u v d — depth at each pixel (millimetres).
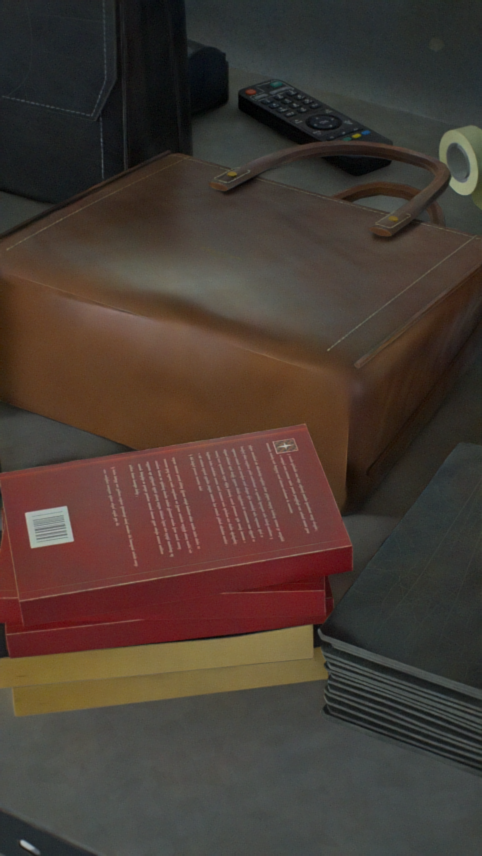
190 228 1224
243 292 1139
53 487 1009
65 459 1193
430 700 948
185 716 1000
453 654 950
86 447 1204
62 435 1215
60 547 968
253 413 1119
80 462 1026
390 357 1102
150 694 1008
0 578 978
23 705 997
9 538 976
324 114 1566
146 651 990
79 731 990
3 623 1003
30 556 964
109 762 971
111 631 976
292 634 994
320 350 1083
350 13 1899
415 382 1149
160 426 1167
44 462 1191
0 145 1458
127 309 1133
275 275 1163
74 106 1400
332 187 1498
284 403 1102
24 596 939
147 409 1165
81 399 1192
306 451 1025
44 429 1221
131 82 1378
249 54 1998
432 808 943
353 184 1502
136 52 1366
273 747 980
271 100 1586
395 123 1595
